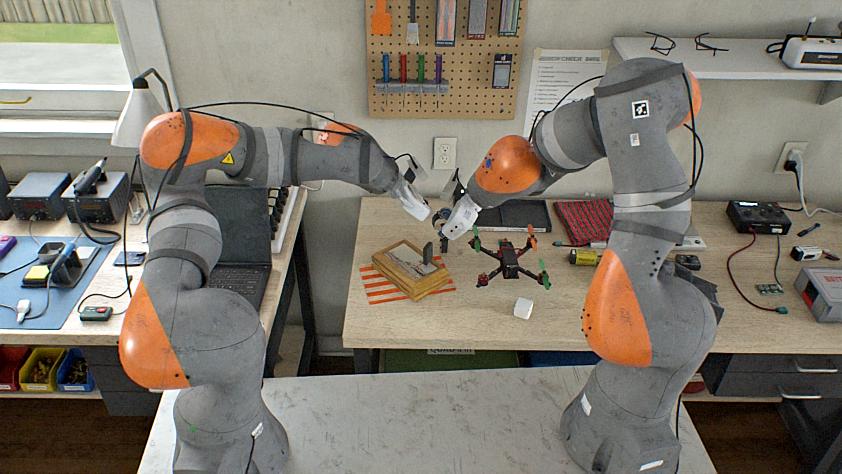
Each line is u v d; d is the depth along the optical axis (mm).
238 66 1831
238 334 1089
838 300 1601
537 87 1863
